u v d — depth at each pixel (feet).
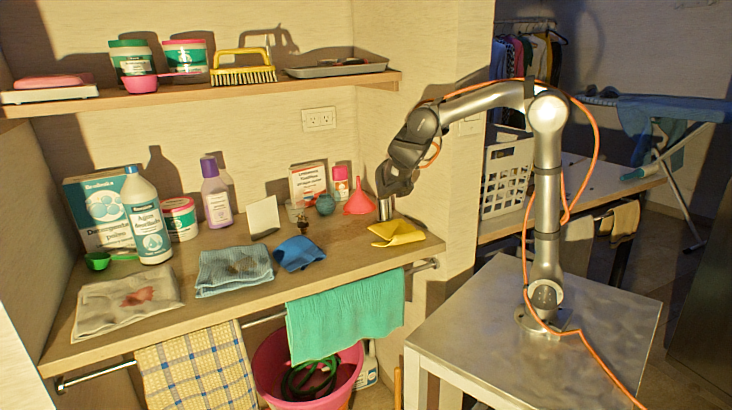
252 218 3.536
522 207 4.474
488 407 3.889
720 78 8.580
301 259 3.165
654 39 9.516
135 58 3.011
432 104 2.495
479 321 2.822
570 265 4.426
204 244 3.581
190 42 3.125
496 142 4.749
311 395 4.299
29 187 2.791
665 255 8.311
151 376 2.637
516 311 2.843
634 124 8.630
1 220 2.264
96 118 3.353
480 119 3.068
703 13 8.603
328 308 3.149
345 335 3.302
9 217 2.372
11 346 2.135
